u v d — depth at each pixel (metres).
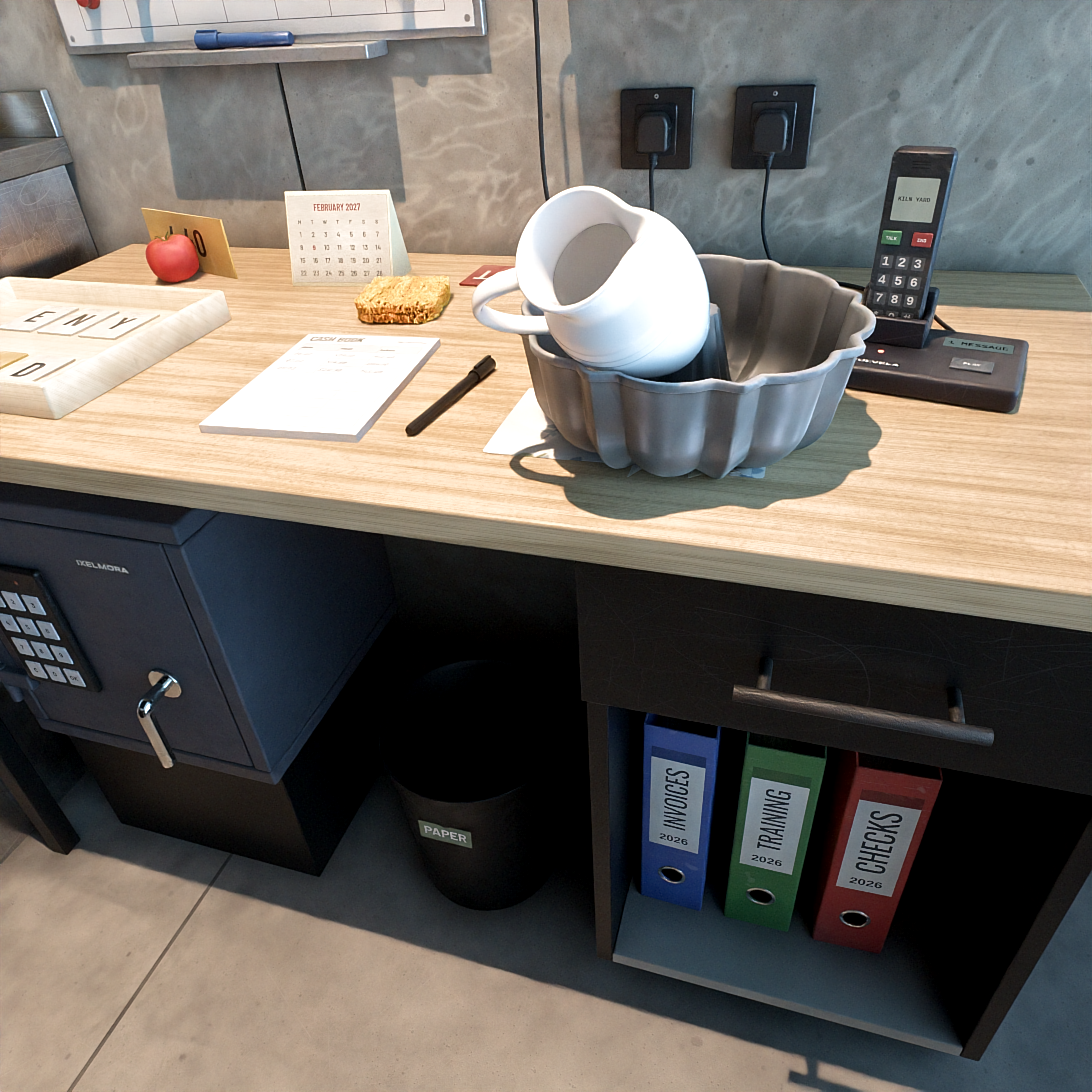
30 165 1.131
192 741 1.023
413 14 0.932
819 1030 0.978
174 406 0.752
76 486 0.687
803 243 0.965
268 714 0.986
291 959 1.086
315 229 0.997
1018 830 0.786
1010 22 0.793
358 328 0.890
